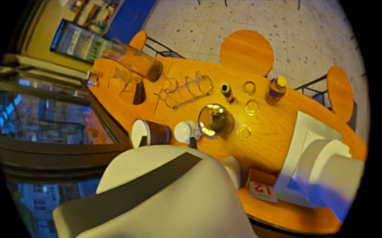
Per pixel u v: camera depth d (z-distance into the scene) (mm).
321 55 583
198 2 1570
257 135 236
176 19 1853
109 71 670
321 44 546
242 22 1217
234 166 229
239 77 269
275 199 130
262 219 189
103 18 1831
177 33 1791
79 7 1101
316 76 677
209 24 1485
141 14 2107
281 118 207
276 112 215
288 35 868
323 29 441
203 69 324
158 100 404
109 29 1706
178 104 331
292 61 872
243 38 545
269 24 1007
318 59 628
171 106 335
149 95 428
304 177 117
